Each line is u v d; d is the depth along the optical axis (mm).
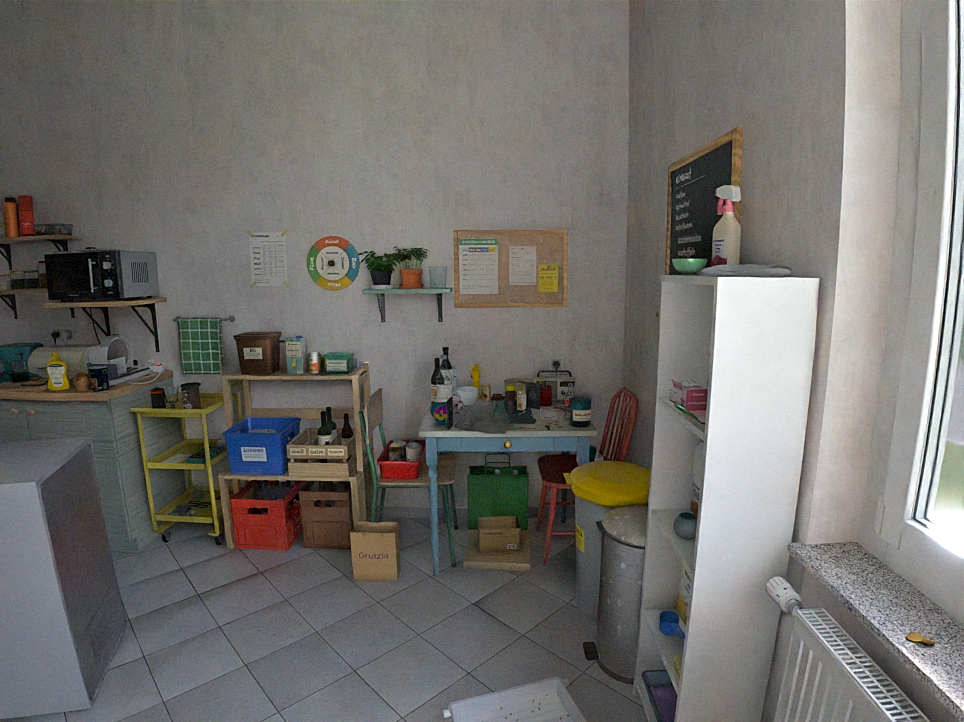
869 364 1088
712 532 1196
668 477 1574
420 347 2917
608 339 2905
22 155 2740
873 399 1101
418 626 2100
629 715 1630
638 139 2541
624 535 1713
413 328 2900
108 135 2726
